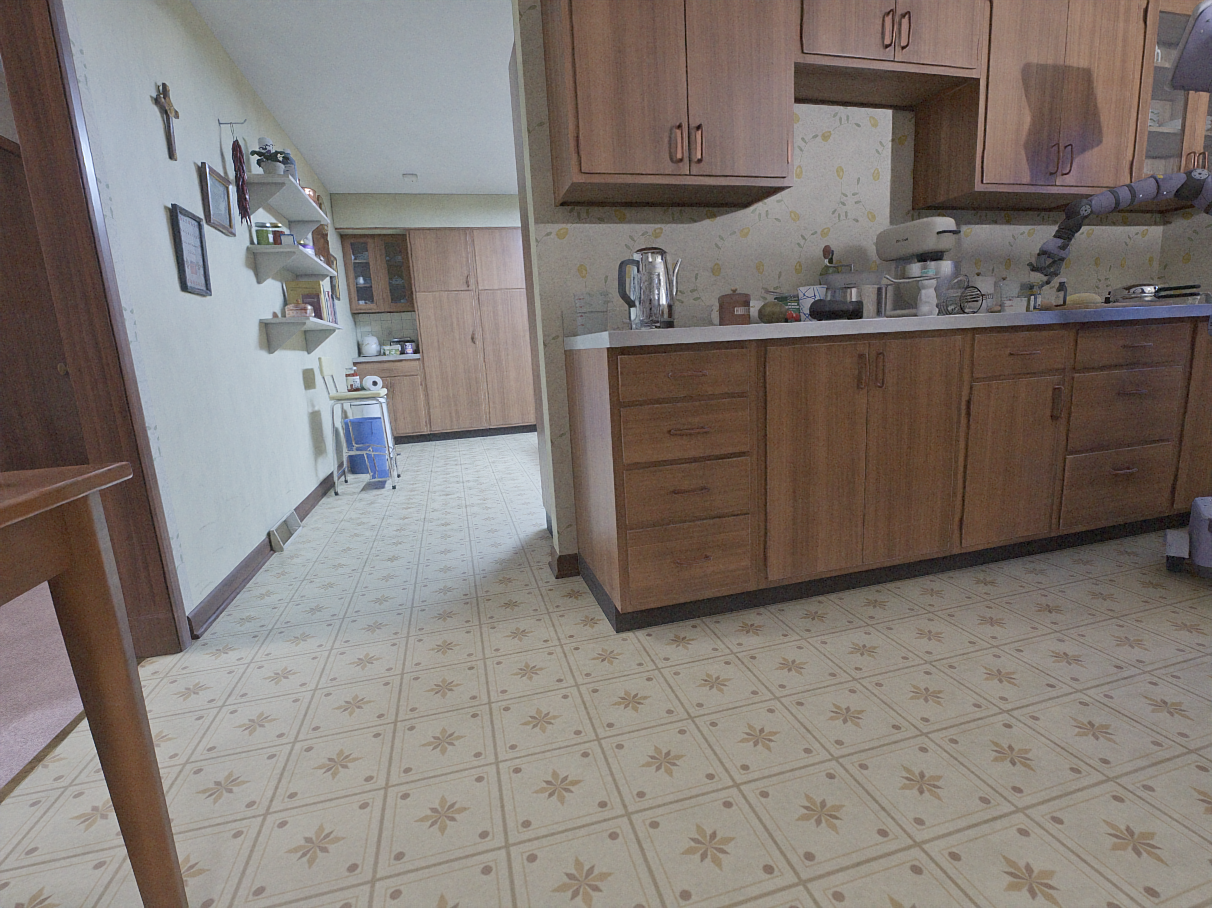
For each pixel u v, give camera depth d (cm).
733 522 174.5
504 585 222.0
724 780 117.0
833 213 232.5
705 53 177.1
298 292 348.0
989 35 203.0
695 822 107.0
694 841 102.9
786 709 138.3
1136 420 212.5
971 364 189.3
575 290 210.7
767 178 190.4
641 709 141.5
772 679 150.9
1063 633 164.5
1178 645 154.7
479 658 169.6
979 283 241.1
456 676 160.7
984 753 119.9
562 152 182.5
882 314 184.4
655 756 125.0
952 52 199.1
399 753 130.3
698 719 136.5
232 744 136.4
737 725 133.6
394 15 265.5
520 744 131.2
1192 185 186.3
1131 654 152.0
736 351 165.2
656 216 213.8
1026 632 166.3
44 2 147.0
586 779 119.4
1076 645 157.9
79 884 100.2
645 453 163.2
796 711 137.3
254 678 165.0
